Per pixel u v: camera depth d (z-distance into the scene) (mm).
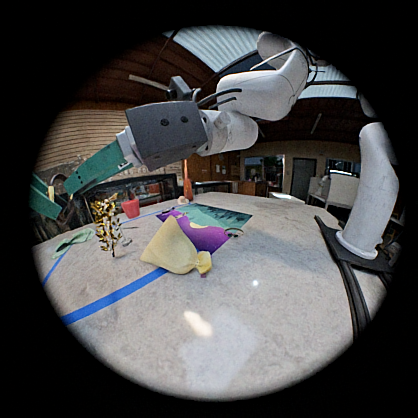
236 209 485
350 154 1225
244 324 69
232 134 113
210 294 112
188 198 682
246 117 119
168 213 463
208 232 283
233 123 104
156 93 816
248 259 175
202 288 121
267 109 74
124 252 177
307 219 321
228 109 109
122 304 70
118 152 55
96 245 177
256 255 183
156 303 89
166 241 149
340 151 1468
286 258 160
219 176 3516
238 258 180
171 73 511
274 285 112
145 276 129
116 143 51
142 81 448
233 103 95
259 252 190
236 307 91
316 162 2268
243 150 4140
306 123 1411
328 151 1796
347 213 1667
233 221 349
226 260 178
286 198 1113
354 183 697
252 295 105
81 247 147
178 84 57
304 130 1708
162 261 130
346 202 885
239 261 172
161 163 109
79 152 504
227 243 231
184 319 75
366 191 63
